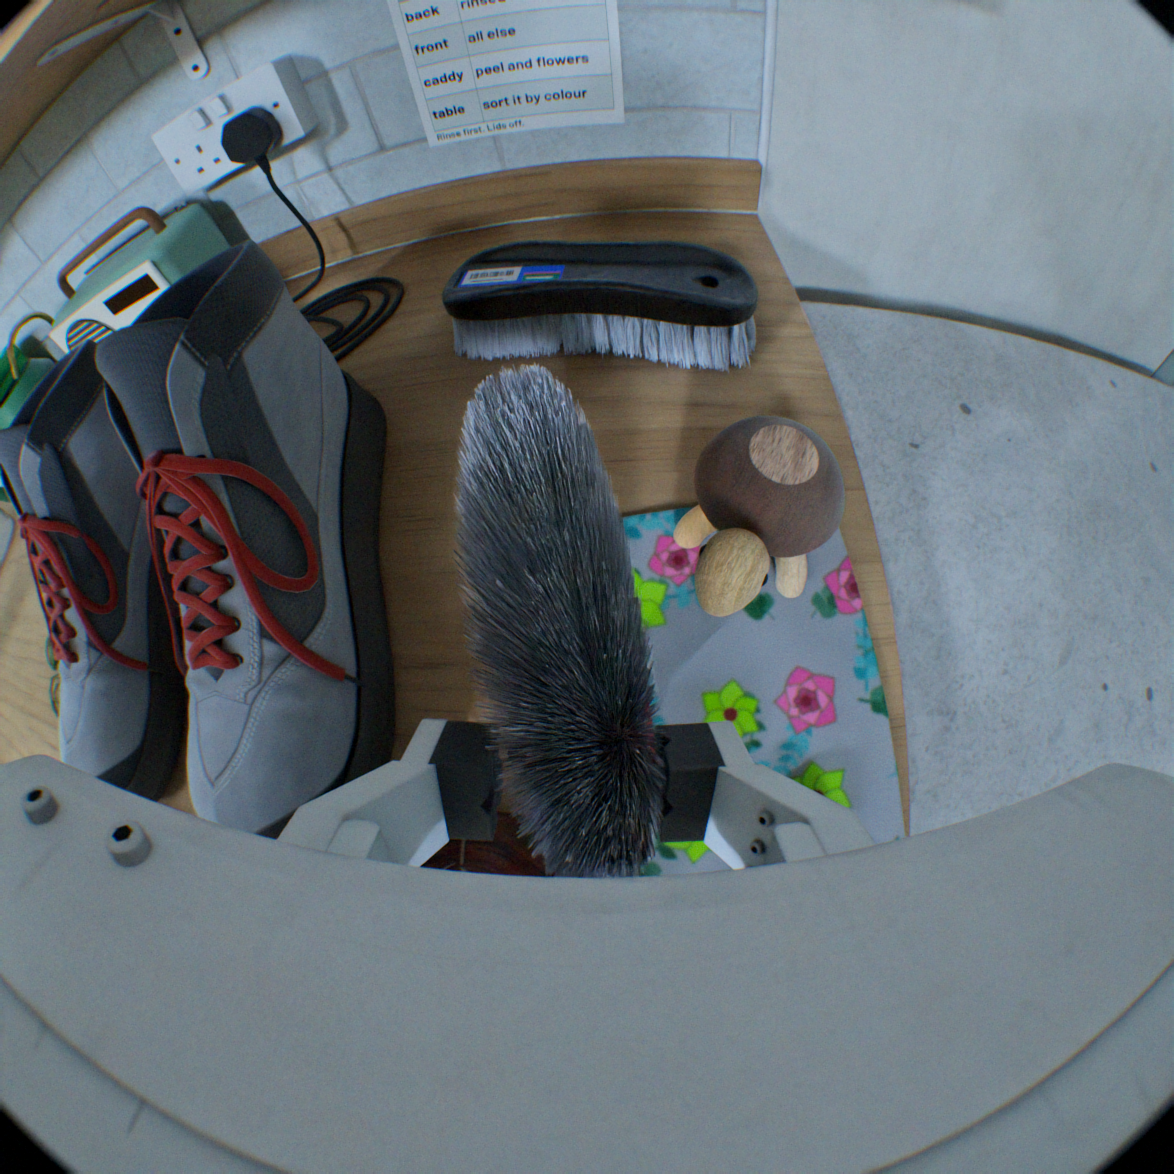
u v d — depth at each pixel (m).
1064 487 0.293
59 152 0.157
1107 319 0.362
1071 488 0.292
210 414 0.158
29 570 0.336
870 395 0.342
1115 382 0.329
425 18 0.196
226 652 0.177
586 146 0.332
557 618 0.099
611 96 0.282
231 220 0.345
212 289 0.140
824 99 0.255
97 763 0.185
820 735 0.211
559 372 0.311
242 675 0.180
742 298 0.256
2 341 0.338
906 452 0.320
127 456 0.229
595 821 0.079
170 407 0.146
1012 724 0.240
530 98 0.283
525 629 0.091
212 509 0.164
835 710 0.214
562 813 0.078
